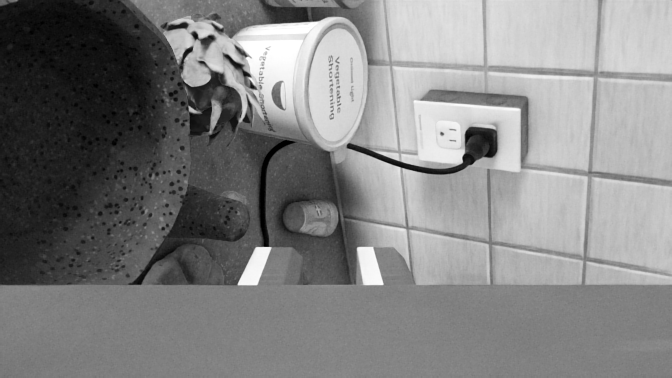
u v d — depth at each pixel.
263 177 0.751
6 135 0.421
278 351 0.054
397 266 0.115
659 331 0.058
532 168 0.753
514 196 0.783
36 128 0.439
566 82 0.684
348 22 0.662
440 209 0.844
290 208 0.795
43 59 0.431
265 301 0.064
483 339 0.056
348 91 0.685
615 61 0.651
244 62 0.560
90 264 0.437
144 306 0.062
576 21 0.649
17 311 0.061
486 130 0.698
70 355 0.054
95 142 0.469
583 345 0.055
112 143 0.471
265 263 0.117
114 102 0.463
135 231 0.457
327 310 0.062
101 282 0.421
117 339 0.056
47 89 0.440
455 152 0.742
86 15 0.399
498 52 0.703
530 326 0.059
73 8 0.387
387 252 0.126
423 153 0.763
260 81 0.639
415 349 0.055
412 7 0.724
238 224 0.556
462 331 0.058
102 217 0.464
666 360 0.053
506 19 0.681
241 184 0.725
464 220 0.835
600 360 0.053
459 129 0.725
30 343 0.055
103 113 0.465
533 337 0.057
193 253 0.634
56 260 0.434
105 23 0.408
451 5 0.701
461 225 0.841
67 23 0.412
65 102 0.453
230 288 0.066
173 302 0.063
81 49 0.433
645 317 0.060
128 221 0.463
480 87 0.733
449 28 0.715
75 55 0.436
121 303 0.063
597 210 0.741
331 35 0.640
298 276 0.116
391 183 0.861
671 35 0.615
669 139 0.664
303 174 0.832
